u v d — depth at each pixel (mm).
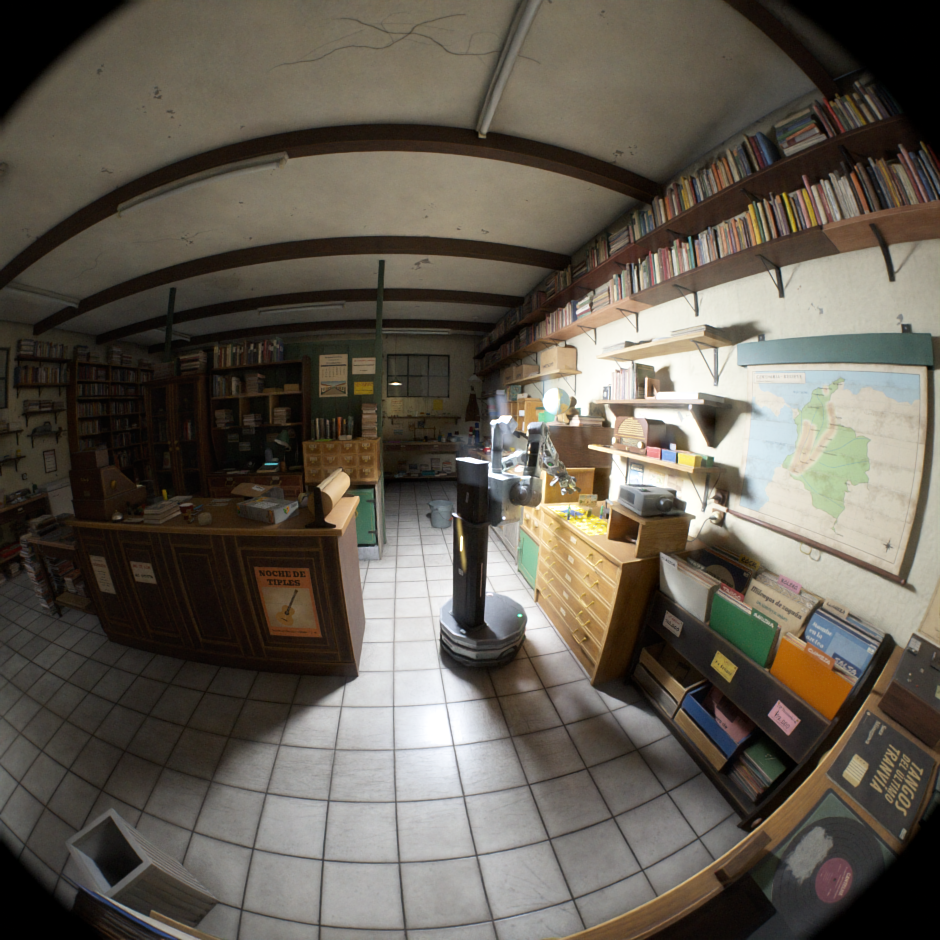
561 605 2033
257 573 1464
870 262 391
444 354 6691
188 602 1434
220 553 1412
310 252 2451
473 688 1622
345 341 3175
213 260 2270
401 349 6532
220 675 1454
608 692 1504
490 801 936
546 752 1170
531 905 463
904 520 424
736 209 924
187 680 1330
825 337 698
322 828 742
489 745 1235
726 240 973
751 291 1063
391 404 6732
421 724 1361
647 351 1781
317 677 1616
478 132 1194
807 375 851
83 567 1248
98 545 1256
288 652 1578
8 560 1424
